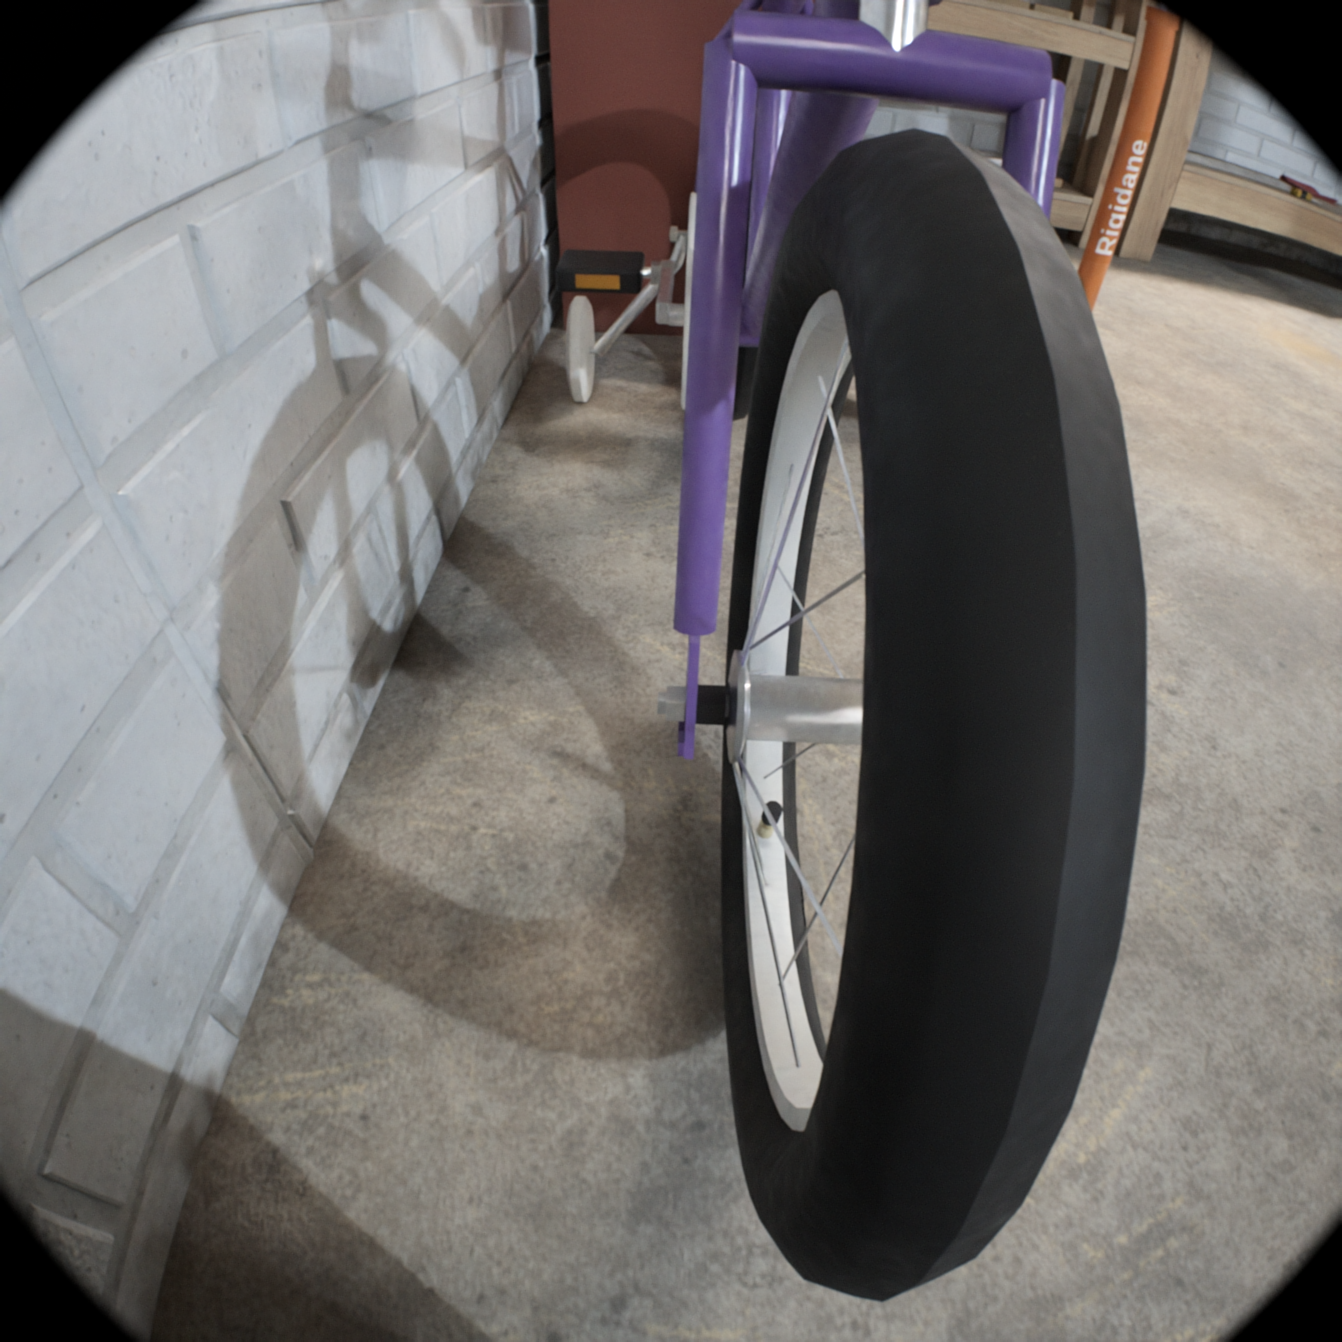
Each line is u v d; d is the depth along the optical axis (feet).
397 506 1.891
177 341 0.991
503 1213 1.123
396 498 1.880
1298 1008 1.376
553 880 1.545
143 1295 0.917
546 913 1.494
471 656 1.997
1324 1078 1.269
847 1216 0.480
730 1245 1.106
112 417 0.883
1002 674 0.357
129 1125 0.951
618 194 3.145
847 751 1.819
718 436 0.825
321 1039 1.295
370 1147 1.177
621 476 2.667
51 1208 0.776
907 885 0.390
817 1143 0.509
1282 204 4.930
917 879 0.385
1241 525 2.673
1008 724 0.355
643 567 2.300
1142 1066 1.306
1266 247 6.549
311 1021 1.317
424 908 1.489
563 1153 1.192
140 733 0.991
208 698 1.164
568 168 3.070
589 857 1.587
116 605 0.926
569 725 1.841
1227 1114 1.237
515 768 1.743
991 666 0.359
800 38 0.638
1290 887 1.578
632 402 3.083
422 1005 1.353
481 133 2.235
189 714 1.105
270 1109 1.204
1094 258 2.790
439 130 1.880
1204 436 3.204
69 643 0.845
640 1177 1.172
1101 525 0.361
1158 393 3.510
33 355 0.739
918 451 0.402
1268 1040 1.332
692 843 1.621
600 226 3.248
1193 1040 1.339
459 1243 1.088
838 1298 1.055
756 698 0.965
